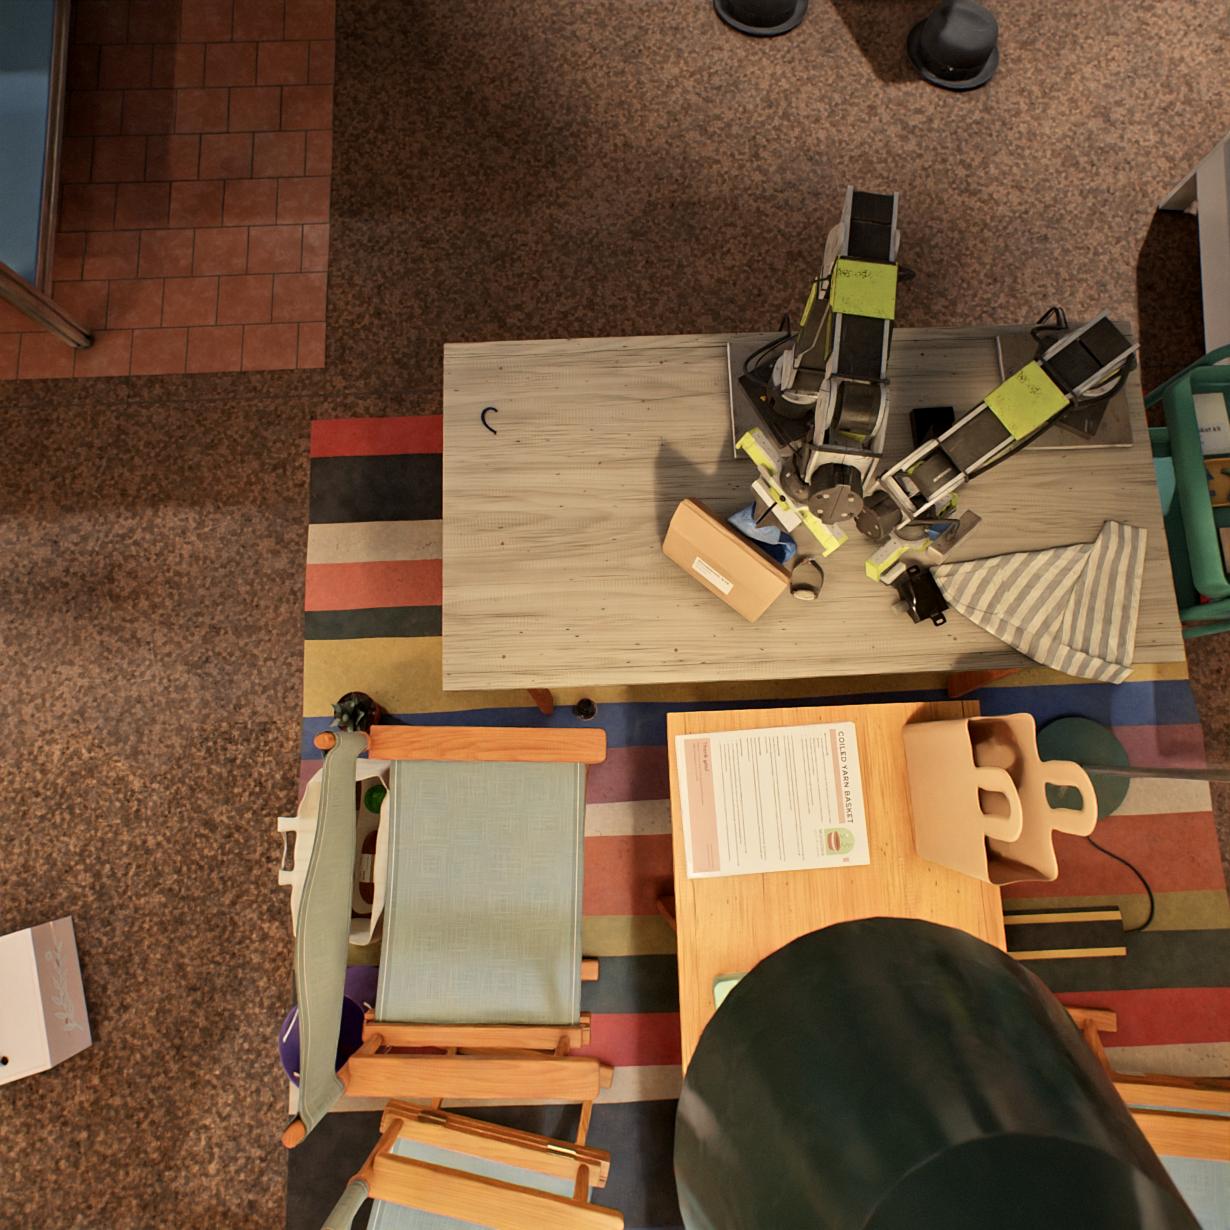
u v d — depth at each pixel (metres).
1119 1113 0.375
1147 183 2.320
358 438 2.180
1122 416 1.396
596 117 2.359
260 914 1.960
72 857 1.984
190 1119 1.878
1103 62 2.393
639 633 1.338
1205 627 1.734
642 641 1.336
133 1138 1.872
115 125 2.352
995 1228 0.307
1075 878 1.975
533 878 1.569
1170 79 2.382
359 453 2.172
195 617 2.092
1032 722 1.038
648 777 2.019
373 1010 1.525
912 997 0.425
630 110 2.363
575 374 1.421
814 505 0.934
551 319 2.242
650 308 2.248
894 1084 0.371
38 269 2.026
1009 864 1.122
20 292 1.960
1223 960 1.941
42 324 2.090
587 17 2.421
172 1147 1.868
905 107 2.366
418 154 2.337
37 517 2.141
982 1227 0.308
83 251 2.279
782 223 2.297
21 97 2.098
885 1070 0.380
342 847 1.270
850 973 0.457
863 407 0.887
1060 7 2.427
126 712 2.048
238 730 2.040
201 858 1.983
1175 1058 1.902
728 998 0.498
